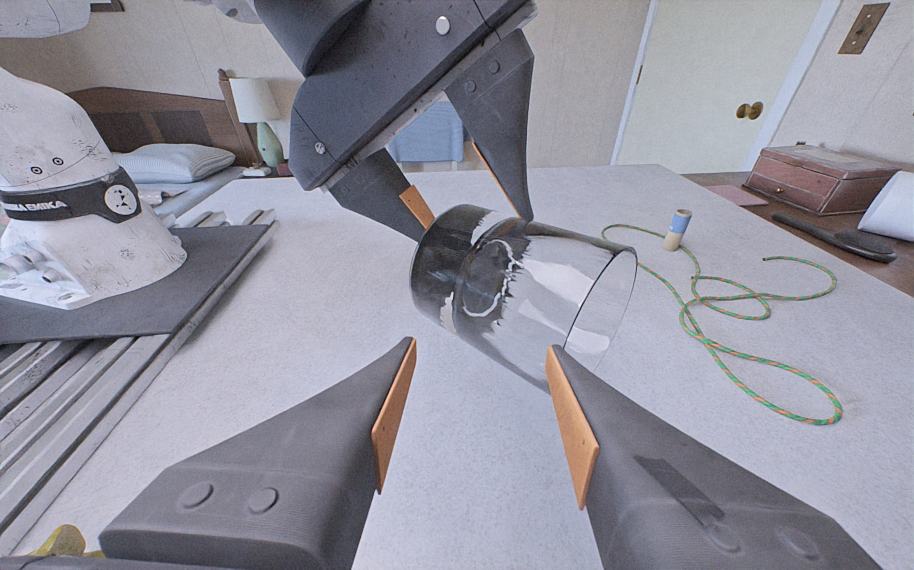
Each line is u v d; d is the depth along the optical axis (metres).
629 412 0.086
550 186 0.896
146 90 1.940
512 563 0.249
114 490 0.295
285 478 0.063
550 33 1.909
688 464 0.070
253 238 0.580
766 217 0.849
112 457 0.319
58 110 0.370
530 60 0.140
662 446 0.074
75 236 0.410
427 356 0.416
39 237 0.398
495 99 0.148
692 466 0.069
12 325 0.405
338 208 0.799
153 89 1.940
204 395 0.374
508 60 0.138
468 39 0.134
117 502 0.287
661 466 0.068
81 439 0.317
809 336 0.432
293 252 0.632
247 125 2.058
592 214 0.747
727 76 1.405
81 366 0.411
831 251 0.710
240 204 0.830
